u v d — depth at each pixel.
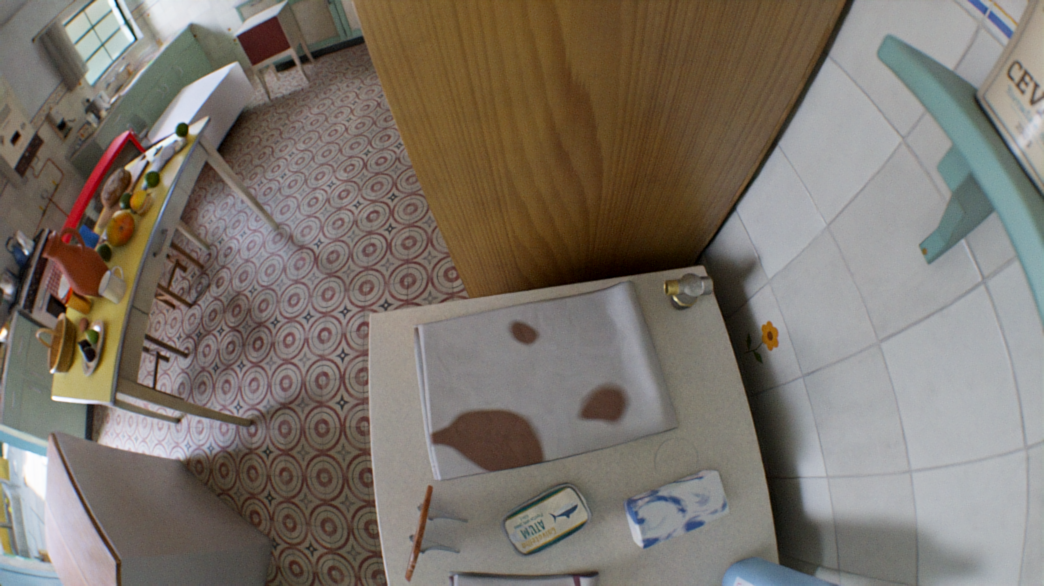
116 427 1.096
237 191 1.318
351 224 1.639
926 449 0.202
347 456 1.181
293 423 1.224
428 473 0.422
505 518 0.375
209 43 2.186
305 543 1.013
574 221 0.502
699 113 0.344
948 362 0.187
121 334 0.591
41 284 0.718
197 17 1.856
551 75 0.288
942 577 0.126
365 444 1.205
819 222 0.356
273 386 1.287
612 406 0.454
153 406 1.190
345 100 2.129
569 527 0.371
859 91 0.243
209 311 1.439
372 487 1.135
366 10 0.199
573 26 0.246
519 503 0.407
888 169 0.237
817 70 0.290
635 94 0.317
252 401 1.253
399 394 0.467
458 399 0.460
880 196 0.256
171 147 0.895
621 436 0.438
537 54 0.267
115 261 0.698
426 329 0.500
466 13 0.222
